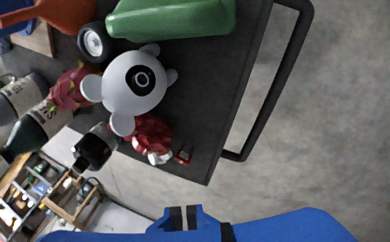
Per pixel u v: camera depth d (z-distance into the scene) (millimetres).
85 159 326
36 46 312
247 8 191
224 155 420
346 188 1351
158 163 411
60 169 3181
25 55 361
